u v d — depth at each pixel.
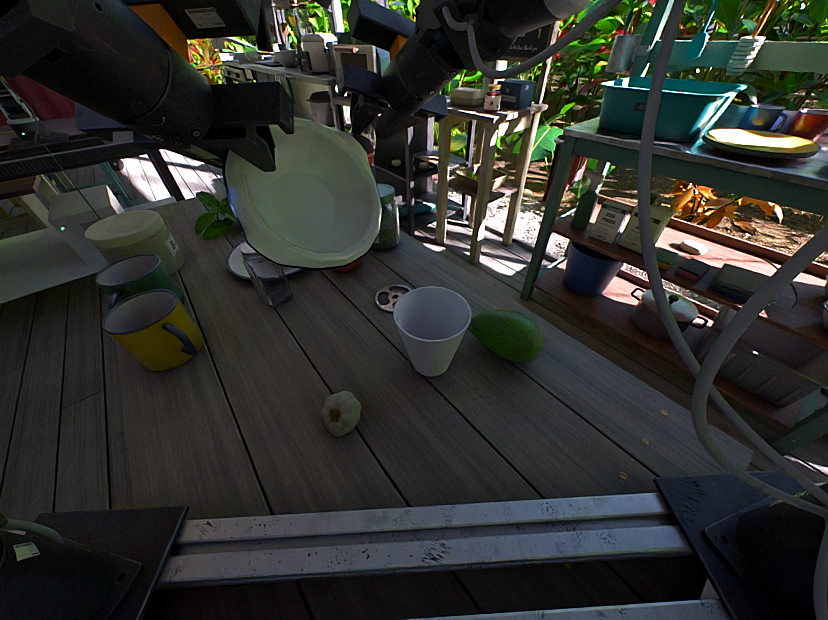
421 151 2.273
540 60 0.177
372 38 0.344
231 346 0.466
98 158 1.353
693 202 2.231
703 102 0.894
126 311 0.429
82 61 0.139
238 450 0.351
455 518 0.265
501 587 0.262
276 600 0.258
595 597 0.256
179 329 0.397
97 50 0.141
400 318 0.393
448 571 0.270
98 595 0.222
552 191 1.305
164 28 0.190
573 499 0.274
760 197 0.851
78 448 1.143
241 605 0.257
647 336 1.324
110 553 0.244
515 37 0.275
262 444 0.356
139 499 0.316
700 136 1.033
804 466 1.049
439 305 0.418
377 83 0.357
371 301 0.536
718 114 0.992
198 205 0.845
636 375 1.329
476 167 1.950
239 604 0.257
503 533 0.262
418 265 0.614
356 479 0.326
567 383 0.407
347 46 1.805
